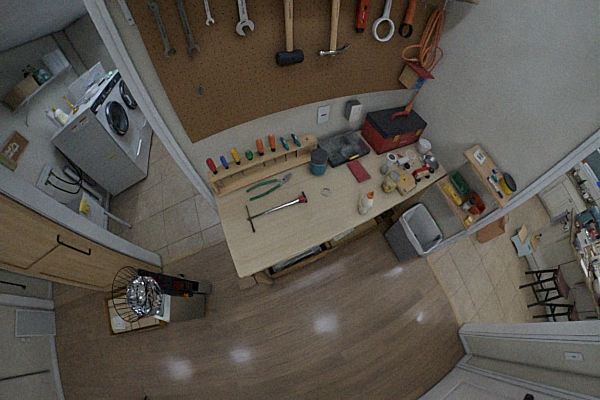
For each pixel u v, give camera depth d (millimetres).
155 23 272
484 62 507
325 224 903
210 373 1134
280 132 965
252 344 1320
